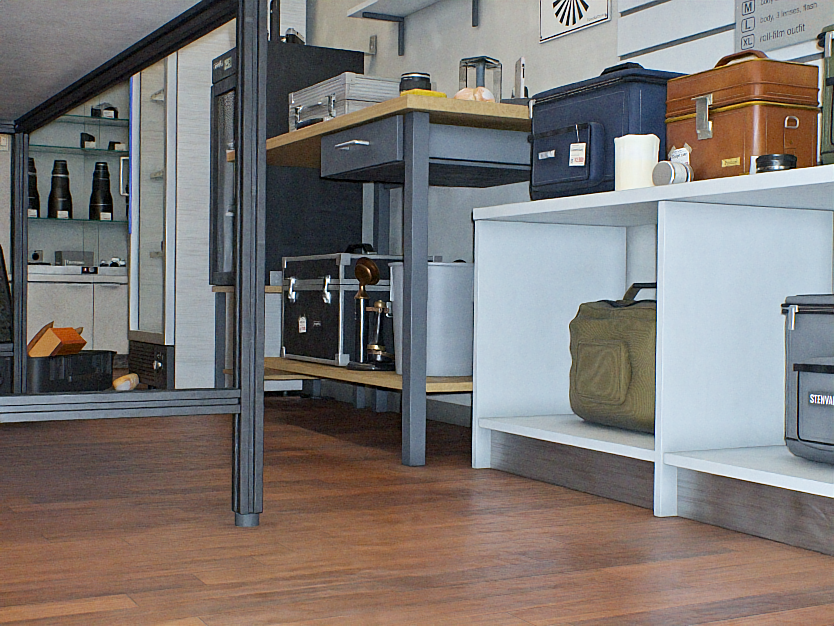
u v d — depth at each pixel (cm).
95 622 130.6
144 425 328.3
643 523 192.3
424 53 358.2
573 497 216.8
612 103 225.7
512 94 300.2
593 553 169.1
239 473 185.3
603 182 227.9
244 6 184.0
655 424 198.8
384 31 382.9
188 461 258.1
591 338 234.2
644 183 210.3
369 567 158.8
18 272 344.9
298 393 442.9
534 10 304.4
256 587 147.2
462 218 337.2
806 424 180.9
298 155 335.6
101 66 259.0
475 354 252.0
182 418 348.2
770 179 174.7
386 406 374.0
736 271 204.6
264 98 185.8
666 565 162.0
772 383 209.0
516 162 270.7
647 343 220.0
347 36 408.9
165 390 179.8
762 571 159.0
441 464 258.0
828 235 214.8
